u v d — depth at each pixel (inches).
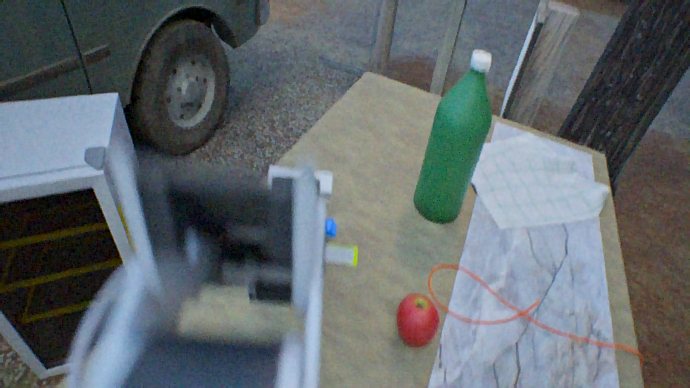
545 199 33.17
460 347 22.74
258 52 151.69
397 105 44.20
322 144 36.96
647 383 66.04
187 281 6.04
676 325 75.48
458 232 29.95
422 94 46.89
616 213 99.36
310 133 38.16
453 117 25.36
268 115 117.93
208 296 23.71
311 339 4.56
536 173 35.17
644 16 72.62
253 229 7.83
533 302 25.64
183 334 4.62
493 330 23.79
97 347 20.78
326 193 18.74
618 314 25.71
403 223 30.09
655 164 118.97
